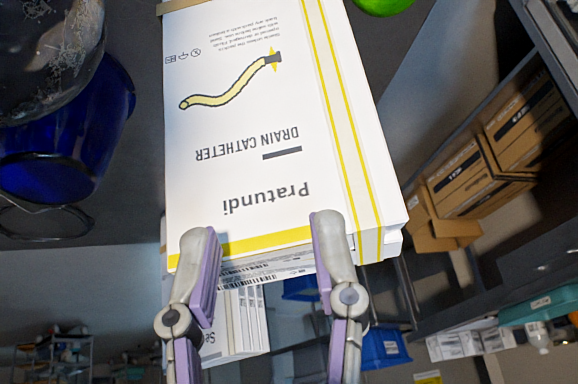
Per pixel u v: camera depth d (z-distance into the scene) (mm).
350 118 200
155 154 498
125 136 460
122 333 5043
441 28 1513
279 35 232
